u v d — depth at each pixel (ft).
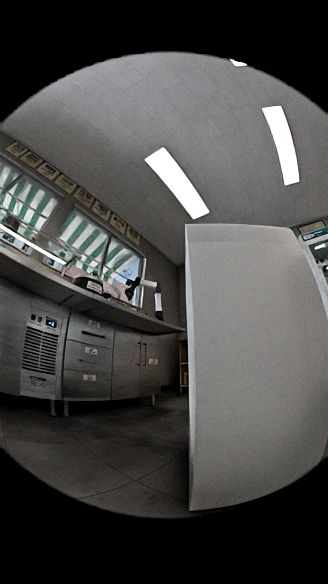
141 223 9.033
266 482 0.312
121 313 3.556
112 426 2.406
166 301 10.182
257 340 0.921
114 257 7.448
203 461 0.562
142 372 4.547
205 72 1.658
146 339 5.173
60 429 1.590
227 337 0.960
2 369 1.449
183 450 1.596
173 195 7.351
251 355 0.882
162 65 1.439
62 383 2.499
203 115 3.599
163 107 3.349
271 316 0.982
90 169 5.619
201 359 0.914
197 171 6.083
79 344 3.203
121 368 3.969
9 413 1.141
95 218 6.797
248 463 0.487
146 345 4.881
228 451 0.579
